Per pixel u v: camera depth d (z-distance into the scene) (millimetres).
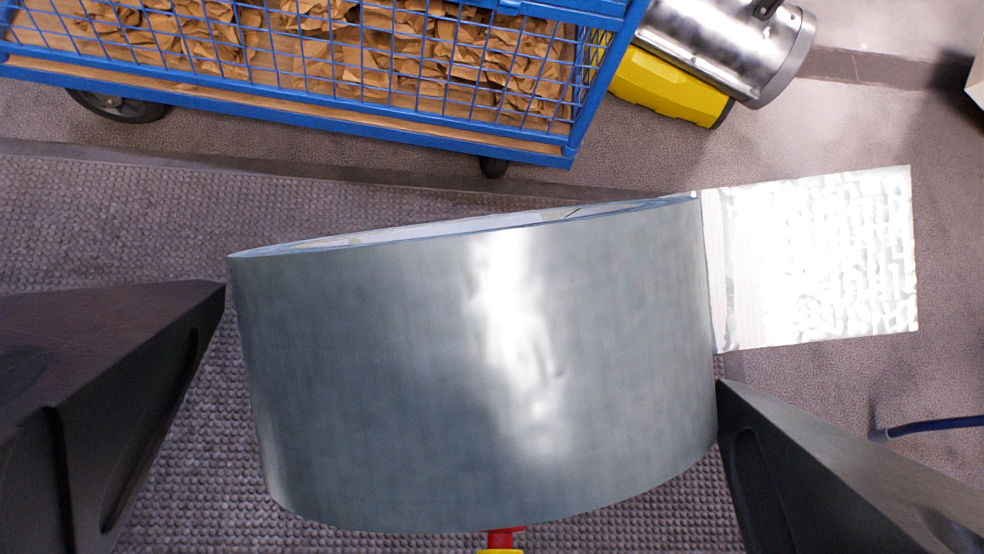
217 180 1560
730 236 158
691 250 102
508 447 88
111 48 1339
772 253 158
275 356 97
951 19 2122
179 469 1334
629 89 1747
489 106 1308
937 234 1819
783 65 1565
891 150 1899
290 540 1319
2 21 1281
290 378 95
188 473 1334
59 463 63
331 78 1341
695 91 1704
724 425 112
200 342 100
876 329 159
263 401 102
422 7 1162
